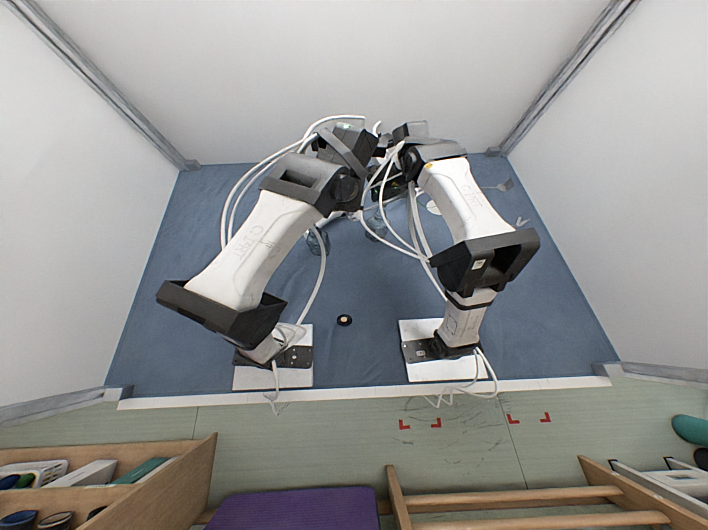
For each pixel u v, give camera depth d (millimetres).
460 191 329
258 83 679
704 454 1066
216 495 1058
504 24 573
